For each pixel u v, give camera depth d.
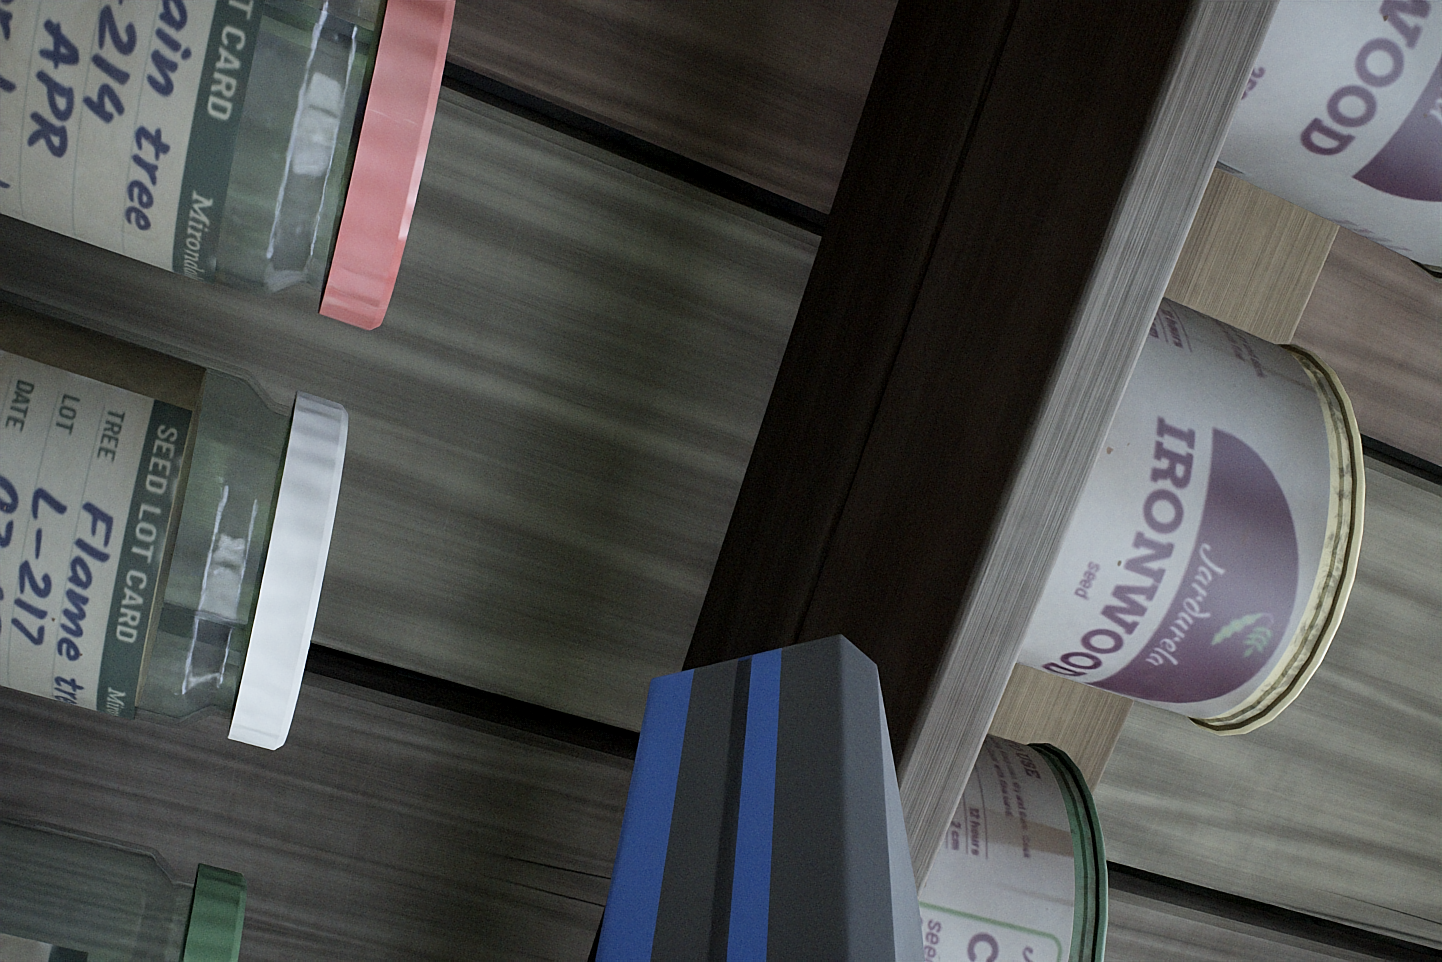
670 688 0.096
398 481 0.555
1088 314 0.347
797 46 0.519
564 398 0.554
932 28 0.462
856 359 0.469
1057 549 0.370
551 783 0.615
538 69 0.507
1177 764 0.668
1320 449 0.418
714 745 0.088
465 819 0.615
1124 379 0.355
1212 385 0.409
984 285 0.393
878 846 0.078
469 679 0.591
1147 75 0.335
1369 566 0.645
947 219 0.424
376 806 0.605
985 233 0.399
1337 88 0.362
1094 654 0.418
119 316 0.515
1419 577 0.652
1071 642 0.414
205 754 0.583
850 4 0.517
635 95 0.516
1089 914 0.461
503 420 0.553
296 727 0.586
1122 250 0.342
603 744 0.622
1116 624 0.409
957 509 0.383
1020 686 0.582
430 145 0.511
